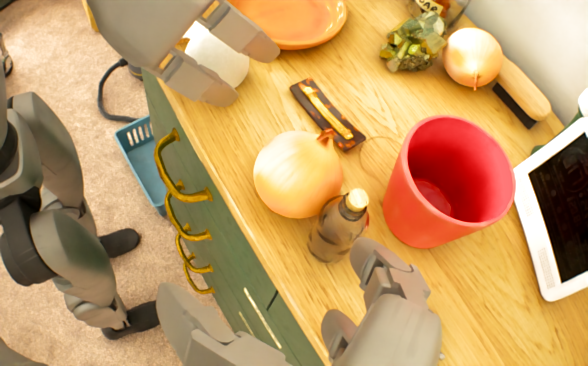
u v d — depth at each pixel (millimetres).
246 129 432
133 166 1319
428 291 210
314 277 372
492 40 461
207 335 164
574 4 441
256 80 465
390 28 550
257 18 501
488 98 522
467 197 398
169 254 1210
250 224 385
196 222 748
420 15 509
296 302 358
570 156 374
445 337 363
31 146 508
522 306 390
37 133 592
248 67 439
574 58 485
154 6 284
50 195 815
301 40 497
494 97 525
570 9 452
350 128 446
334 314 281
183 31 304
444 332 365
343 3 515
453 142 382
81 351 1020
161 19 292
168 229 1245
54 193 767
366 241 267
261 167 350
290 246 382
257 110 446
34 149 518
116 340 1060
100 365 1015
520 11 532
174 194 516
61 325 1040
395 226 385
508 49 584
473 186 390
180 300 183
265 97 456
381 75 502
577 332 384
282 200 344
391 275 216
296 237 387
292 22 507
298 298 360
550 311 392
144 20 289
